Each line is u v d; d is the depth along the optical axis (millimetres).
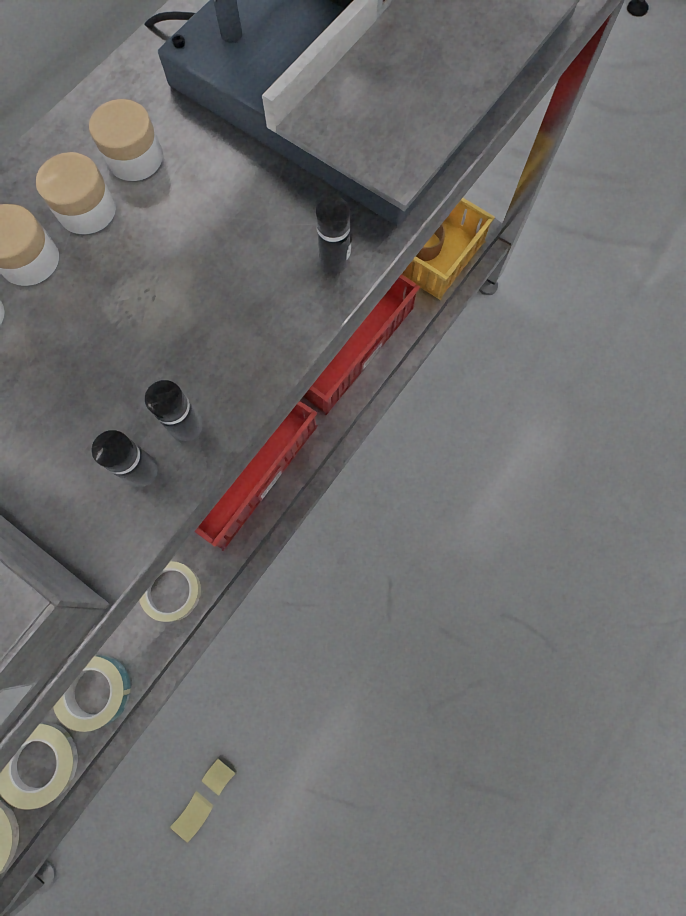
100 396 534
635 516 1313
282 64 582
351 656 1234
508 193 1541
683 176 1556
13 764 987
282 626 1250
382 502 1322
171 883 1124
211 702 1210
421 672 1226
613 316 1446
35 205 588
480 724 1199
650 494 1327
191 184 595
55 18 1701
